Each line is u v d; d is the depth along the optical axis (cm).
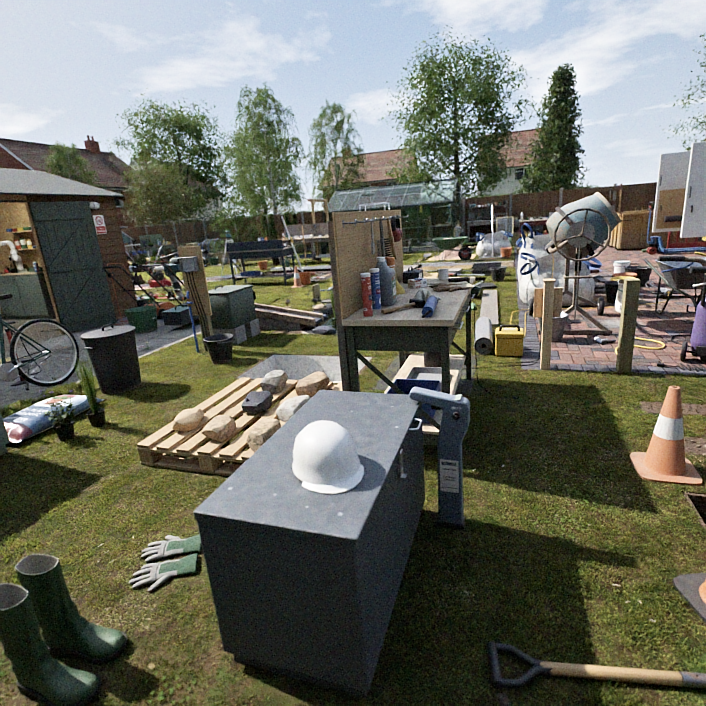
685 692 129.1
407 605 165.1
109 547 208.6
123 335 401.2
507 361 415.1
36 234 647.3
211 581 137.7
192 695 139.2
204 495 242.9
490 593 167.4
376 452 155.2
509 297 702.8
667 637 145.6
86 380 337.3
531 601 162.5
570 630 150.5
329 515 124.1
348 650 127.5
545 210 1802.9
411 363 366.0
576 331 479.0
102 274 719.8
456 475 194.7
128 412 366.0
